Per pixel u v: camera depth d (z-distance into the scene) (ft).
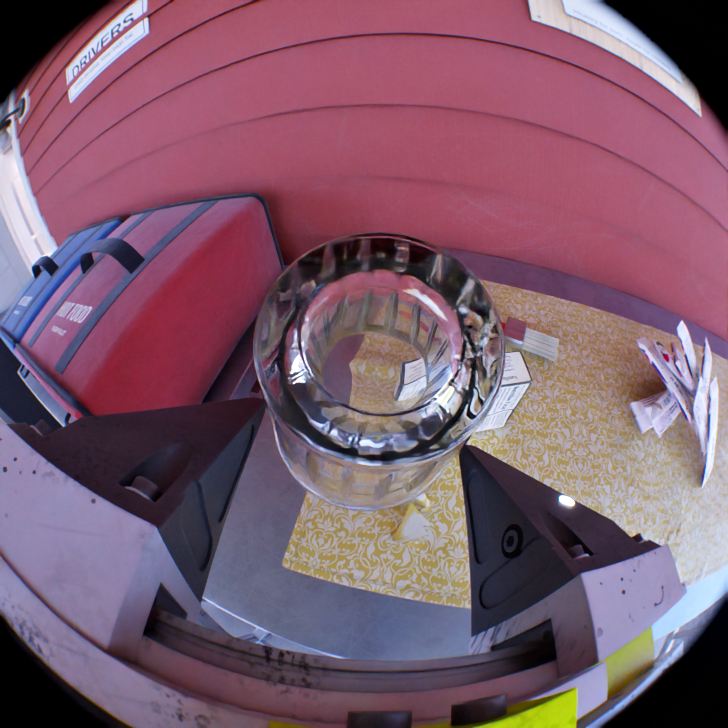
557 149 1.004
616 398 1.000
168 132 1.407
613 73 0.467
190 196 1.874
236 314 1.608
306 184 1.635
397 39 0.815
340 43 0.884
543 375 1.118
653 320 1.227
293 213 1.809
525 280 1.461
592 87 0.627
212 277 1.360
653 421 0.809
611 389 1.029
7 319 1.489
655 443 0.841
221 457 0.189
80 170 1.707
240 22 0.756
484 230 1.524
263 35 0.843
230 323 1.576
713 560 0.345
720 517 0.466
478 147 1.170
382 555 0.816
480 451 0.312
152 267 1.237
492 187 1.300
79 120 1.211
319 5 0.675
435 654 0.599
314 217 1.794
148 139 1.454
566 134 0.922
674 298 1.194
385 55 0.902
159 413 0.208
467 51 0.772
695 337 1.110
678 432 0.829
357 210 1.682
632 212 1.014
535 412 1.031
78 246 1.841
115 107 1.176
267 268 1.786
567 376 1.097
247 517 0.915
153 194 1.875
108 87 1.004
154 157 1.609
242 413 0.261
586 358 1.135
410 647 0.626
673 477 0.726
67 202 2.106
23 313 1.396
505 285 1.442
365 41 0.856
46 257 1.588
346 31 0.802
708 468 0.604
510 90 0.858
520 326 1.210
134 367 1.025
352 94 1.108
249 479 0.996
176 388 1.279
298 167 1.527
